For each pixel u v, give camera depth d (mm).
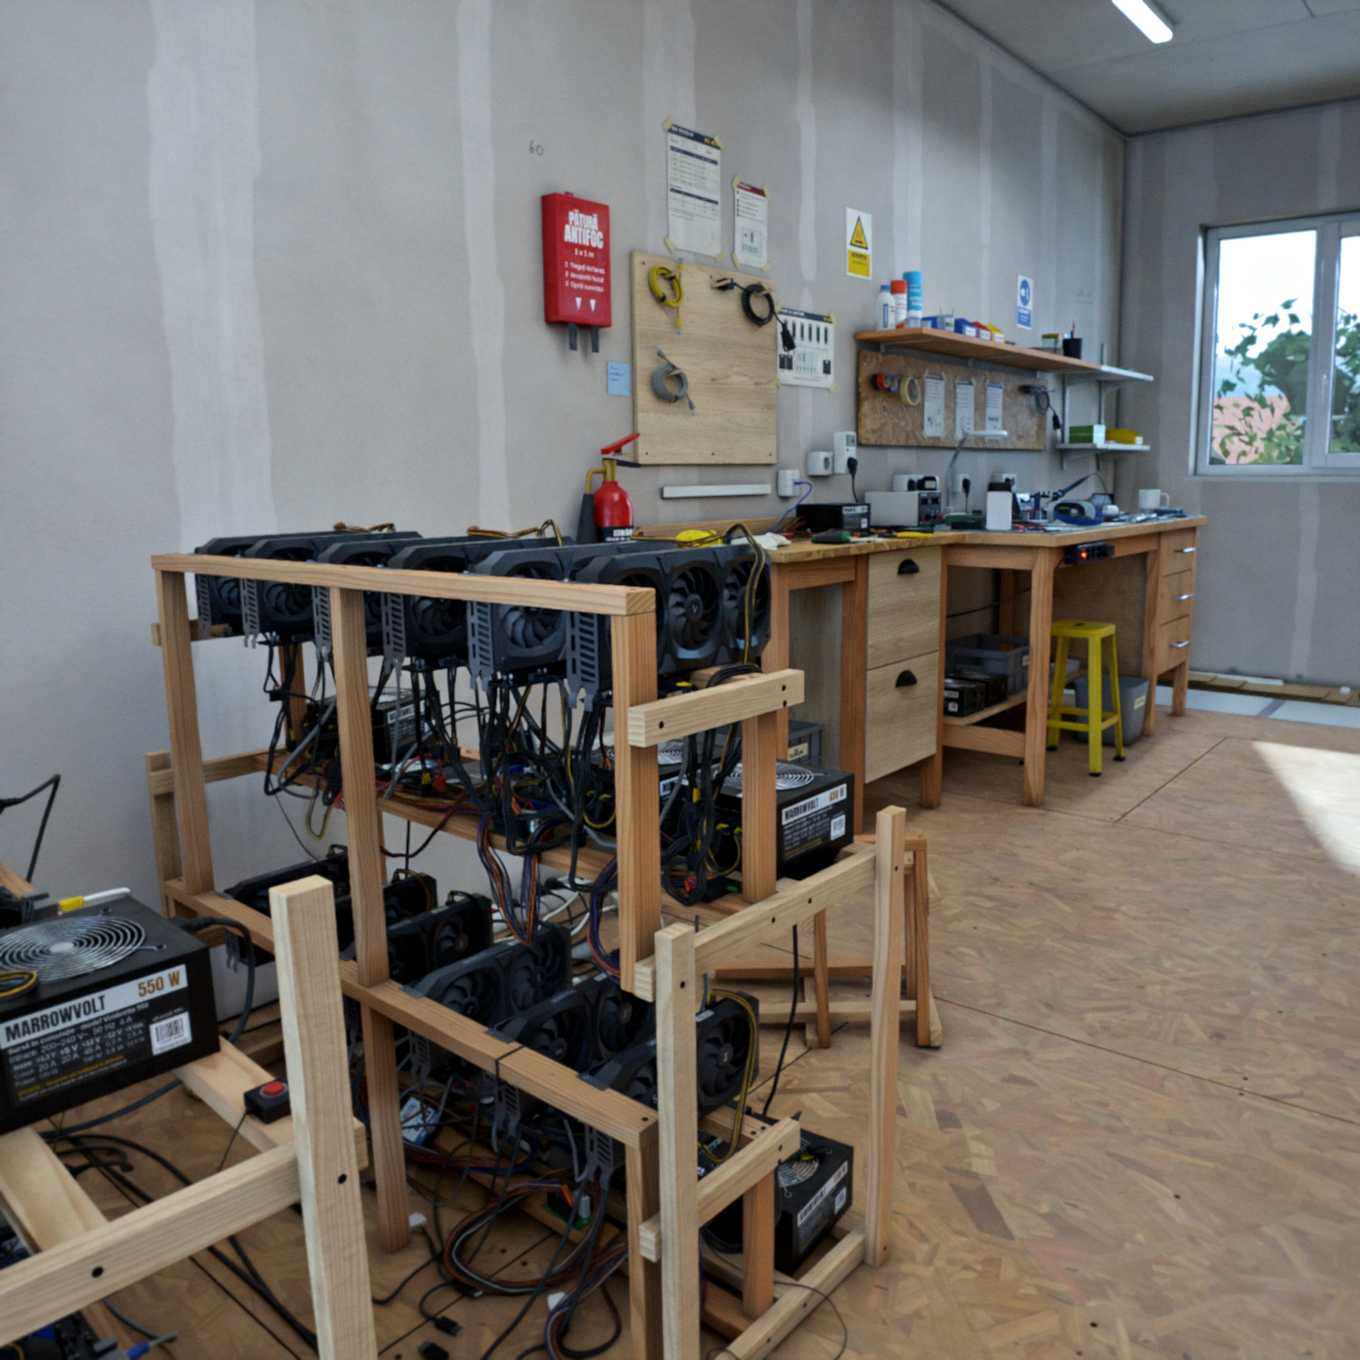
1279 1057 1791
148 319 1741
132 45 1666
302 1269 1338
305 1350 1205
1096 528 3303
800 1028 1940
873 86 3319
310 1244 684
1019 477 4429
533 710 2491
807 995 2021
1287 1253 1327
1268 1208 1414
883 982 1269
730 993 1228
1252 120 4677
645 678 954
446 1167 1550
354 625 1241
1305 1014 1932
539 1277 1327
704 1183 1088
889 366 3510
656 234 2642
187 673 1562
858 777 2836
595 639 1012
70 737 1715
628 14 2491
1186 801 3220
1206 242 4993
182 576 1541
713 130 2764
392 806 1498
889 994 1273
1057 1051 1839
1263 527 4908
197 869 1602
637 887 974
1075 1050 1840
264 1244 1383
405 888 1615
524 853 1275
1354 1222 1376
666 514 2776
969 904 2486
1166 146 4925
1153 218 5012
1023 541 3089
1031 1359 1180
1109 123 4872
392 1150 1355
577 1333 1235
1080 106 4585
